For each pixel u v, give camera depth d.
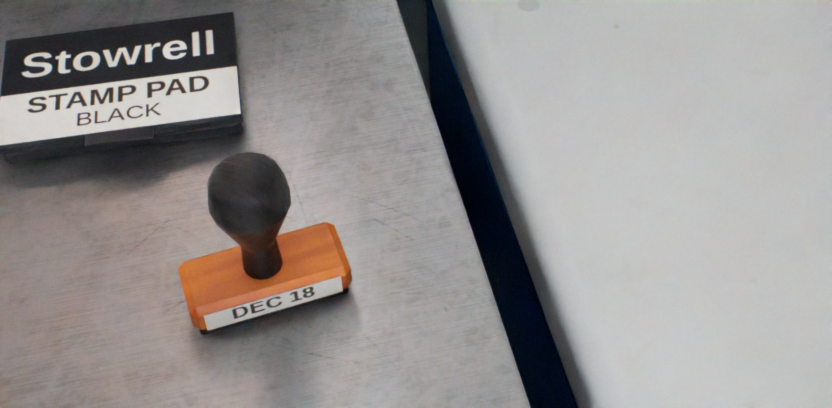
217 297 0.491
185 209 0.546
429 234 0.532
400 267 0.521
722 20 0.661
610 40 0.654
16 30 0.630
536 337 0.626
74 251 0.533
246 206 0.455
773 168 0.590
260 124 0.579
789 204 0.575
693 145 0.602
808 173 0.588
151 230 0.539
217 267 0.501
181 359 0.494
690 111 0.617
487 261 0.731
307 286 0.496
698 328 0.531
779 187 0.582
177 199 0.550
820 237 0.562
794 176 0.587
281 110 0.585
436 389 0.481
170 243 0.534
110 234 0.538
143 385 0.486
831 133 0.604
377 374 0.486
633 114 0.617
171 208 0.547
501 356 0.490
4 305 0.515
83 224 0.542
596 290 0.547
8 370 0.493
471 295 0.510
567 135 0.609
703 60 0.641
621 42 0.653
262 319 0.505
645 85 0.631
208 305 0.489
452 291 0.512
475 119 0.663
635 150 0.601
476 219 0.741
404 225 0.536
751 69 0.636
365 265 0.522
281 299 0.497
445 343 0.495
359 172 0.557
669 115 0.616
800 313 0.535
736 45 0.648
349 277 0.505
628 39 0.654
